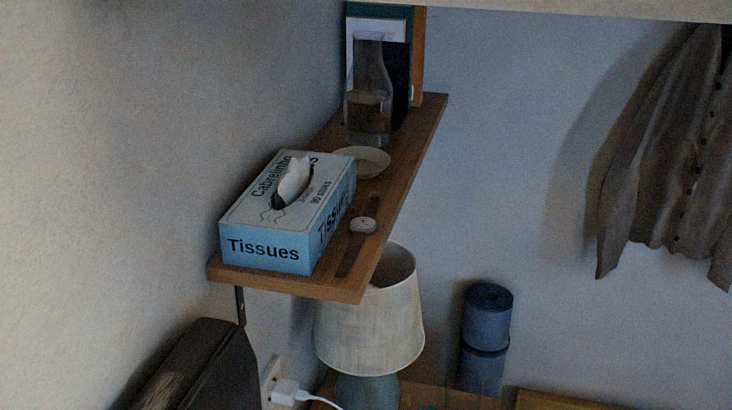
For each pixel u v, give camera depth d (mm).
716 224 1352
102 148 593
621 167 1330
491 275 1622
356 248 855
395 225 1625
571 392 1730
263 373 1081
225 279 824
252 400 753
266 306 1057
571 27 1301
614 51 1301
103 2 568
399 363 1151
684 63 1234
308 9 1070
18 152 495
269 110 964
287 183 849
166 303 742
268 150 980
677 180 1325
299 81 1072
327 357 1163
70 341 584
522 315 1655
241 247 809
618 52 1300
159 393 662
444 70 1408
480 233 1574
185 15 702
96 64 570
